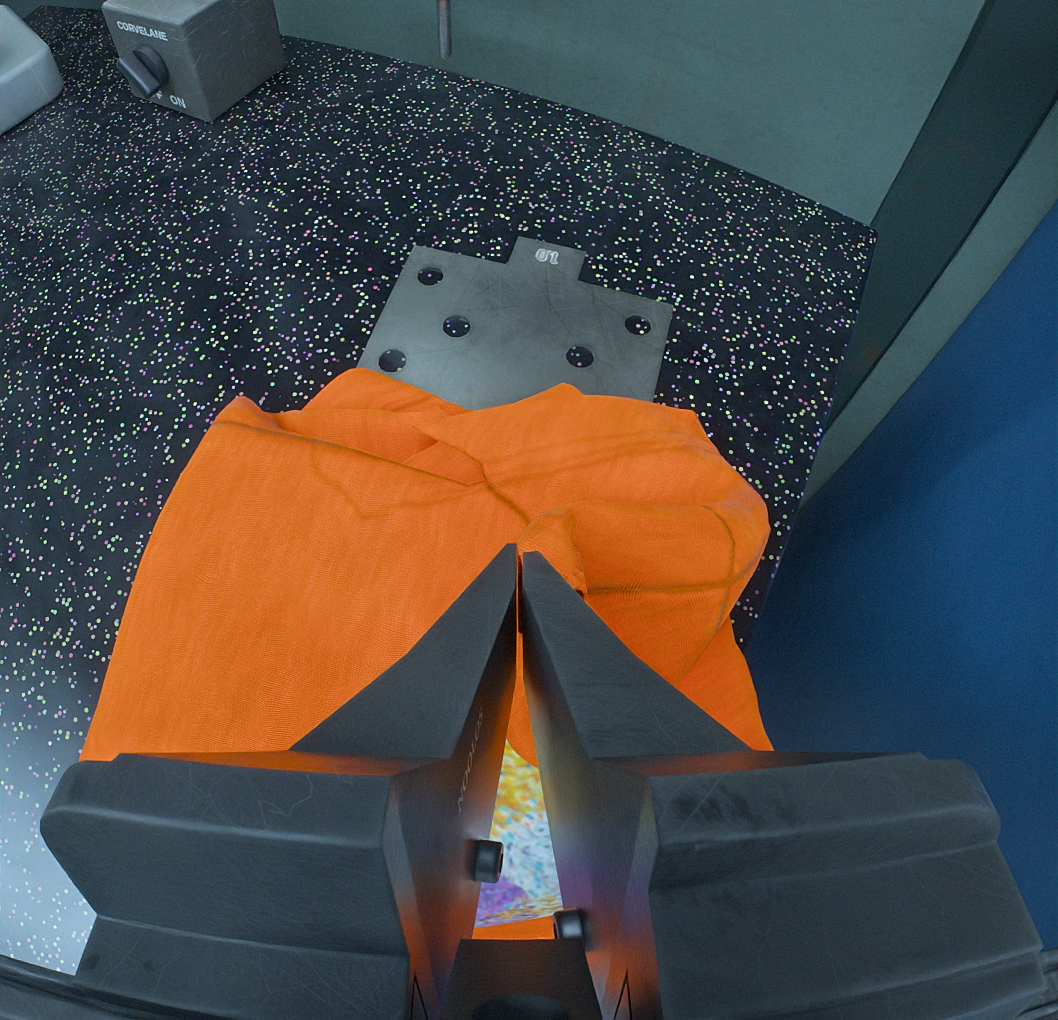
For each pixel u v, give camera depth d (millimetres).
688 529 146
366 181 268
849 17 332
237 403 206
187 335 237
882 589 427
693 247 260
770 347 244
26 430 220
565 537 126
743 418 232
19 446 218
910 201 415
